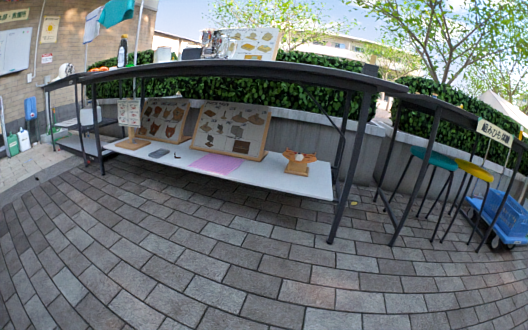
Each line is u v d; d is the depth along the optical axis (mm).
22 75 1038
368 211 1145
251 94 1498
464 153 1135
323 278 682
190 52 809
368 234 938
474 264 644
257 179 910
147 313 446
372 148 1354
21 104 1167
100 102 1833
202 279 623
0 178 661
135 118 1052
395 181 1386
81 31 1782
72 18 1489
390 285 632
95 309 377
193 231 849
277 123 1465
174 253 708
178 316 470
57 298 325
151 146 1162
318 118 1373
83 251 562
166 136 1265
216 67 713
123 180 1139
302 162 953
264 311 541
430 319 447
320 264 749
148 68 725
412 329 432
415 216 1108
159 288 545
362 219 1065
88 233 660
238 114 1164
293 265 738
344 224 1011
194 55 810
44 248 465
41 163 1101
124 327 371
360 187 1444
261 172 983
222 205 1071
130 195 1005
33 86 1298
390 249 831
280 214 1056
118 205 899
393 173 1371
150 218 867
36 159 1143
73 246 559
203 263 692
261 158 1110
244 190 1240
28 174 886
